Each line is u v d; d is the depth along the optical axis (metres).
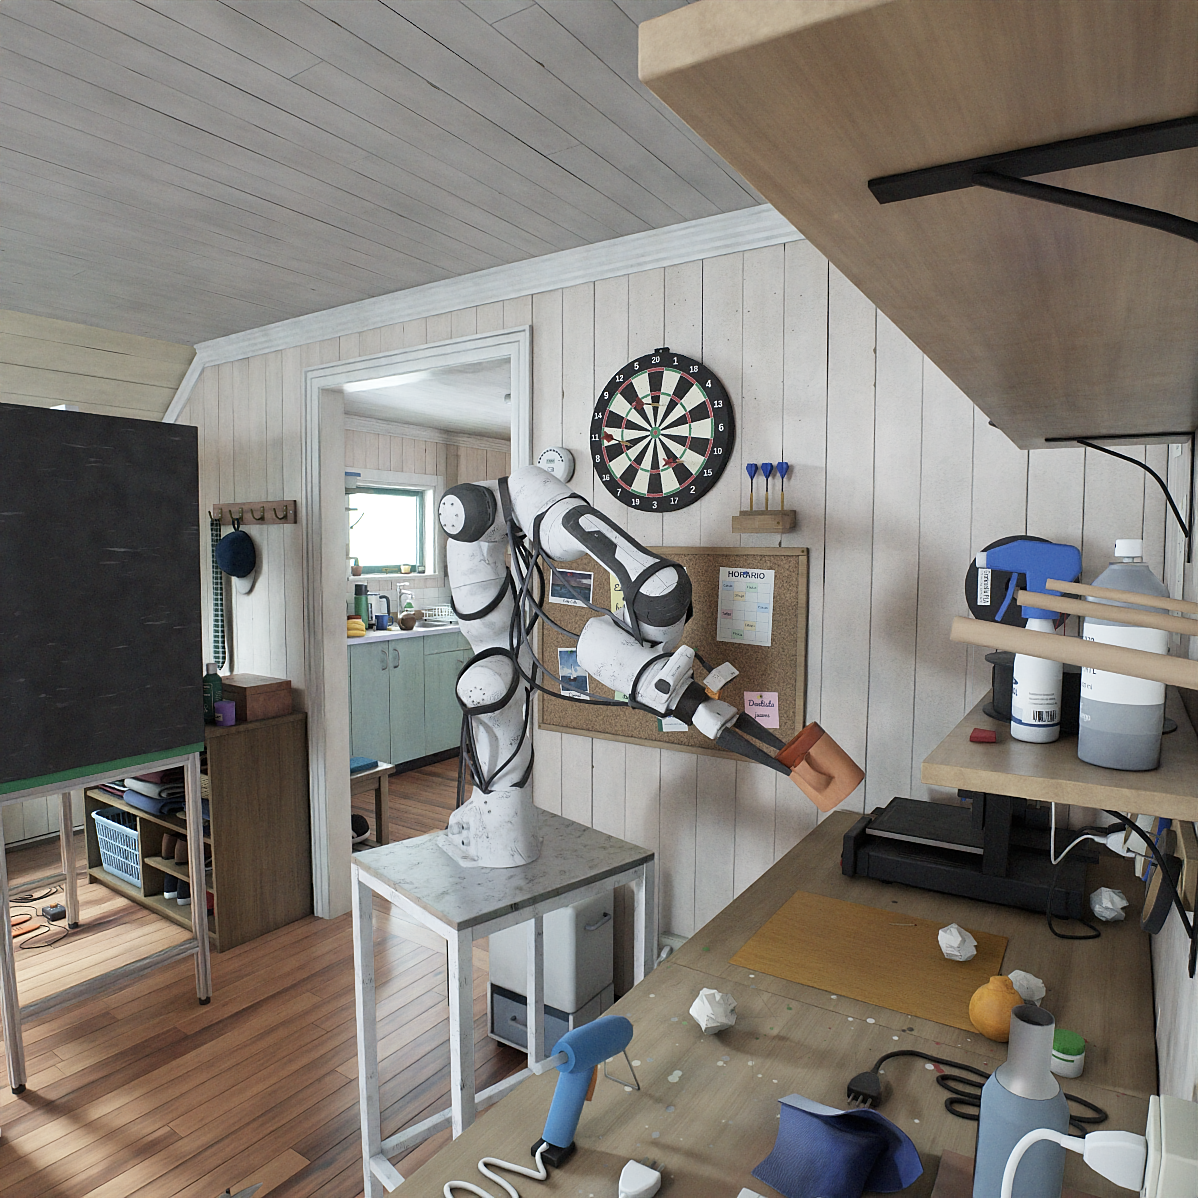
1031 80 0.245
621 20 1.233
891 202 0.342
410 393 4.413
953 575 1.789
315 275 2.452
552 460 2.319
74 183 1.769
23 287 2.491
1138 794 0.624
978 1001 1.009
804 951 1.246
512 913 1.344
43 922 2.945
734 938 1.293
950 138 0.285
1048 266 0.414
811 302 1.931
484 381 4.093
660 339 2.160
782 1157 0.807
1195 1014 0.664
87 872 3.305
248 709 2.860
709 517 2.109
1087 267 0.413
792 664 1.994
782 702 2.013
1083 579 1.648
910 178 0.312
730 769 2.114
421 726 5.099
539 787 2.467
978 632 0.241
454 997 1.284
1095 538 1.632
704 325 2.087
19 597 1.959
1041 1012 0.682
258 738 2.875
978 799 1.388
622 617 1.269
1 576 1.925
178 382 3.412
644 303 2.180
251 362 3.153
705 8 0.239
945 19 0.217
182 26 1.224
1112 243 0.379
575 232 2.122
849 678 1.931
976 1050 0.986
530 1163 0.803
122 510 2.175
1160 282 0.432
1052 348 0.587
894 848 1.517
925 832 1.523
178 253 2.237
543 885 1.412
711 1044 1.009
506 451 6.491
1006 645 0.237
